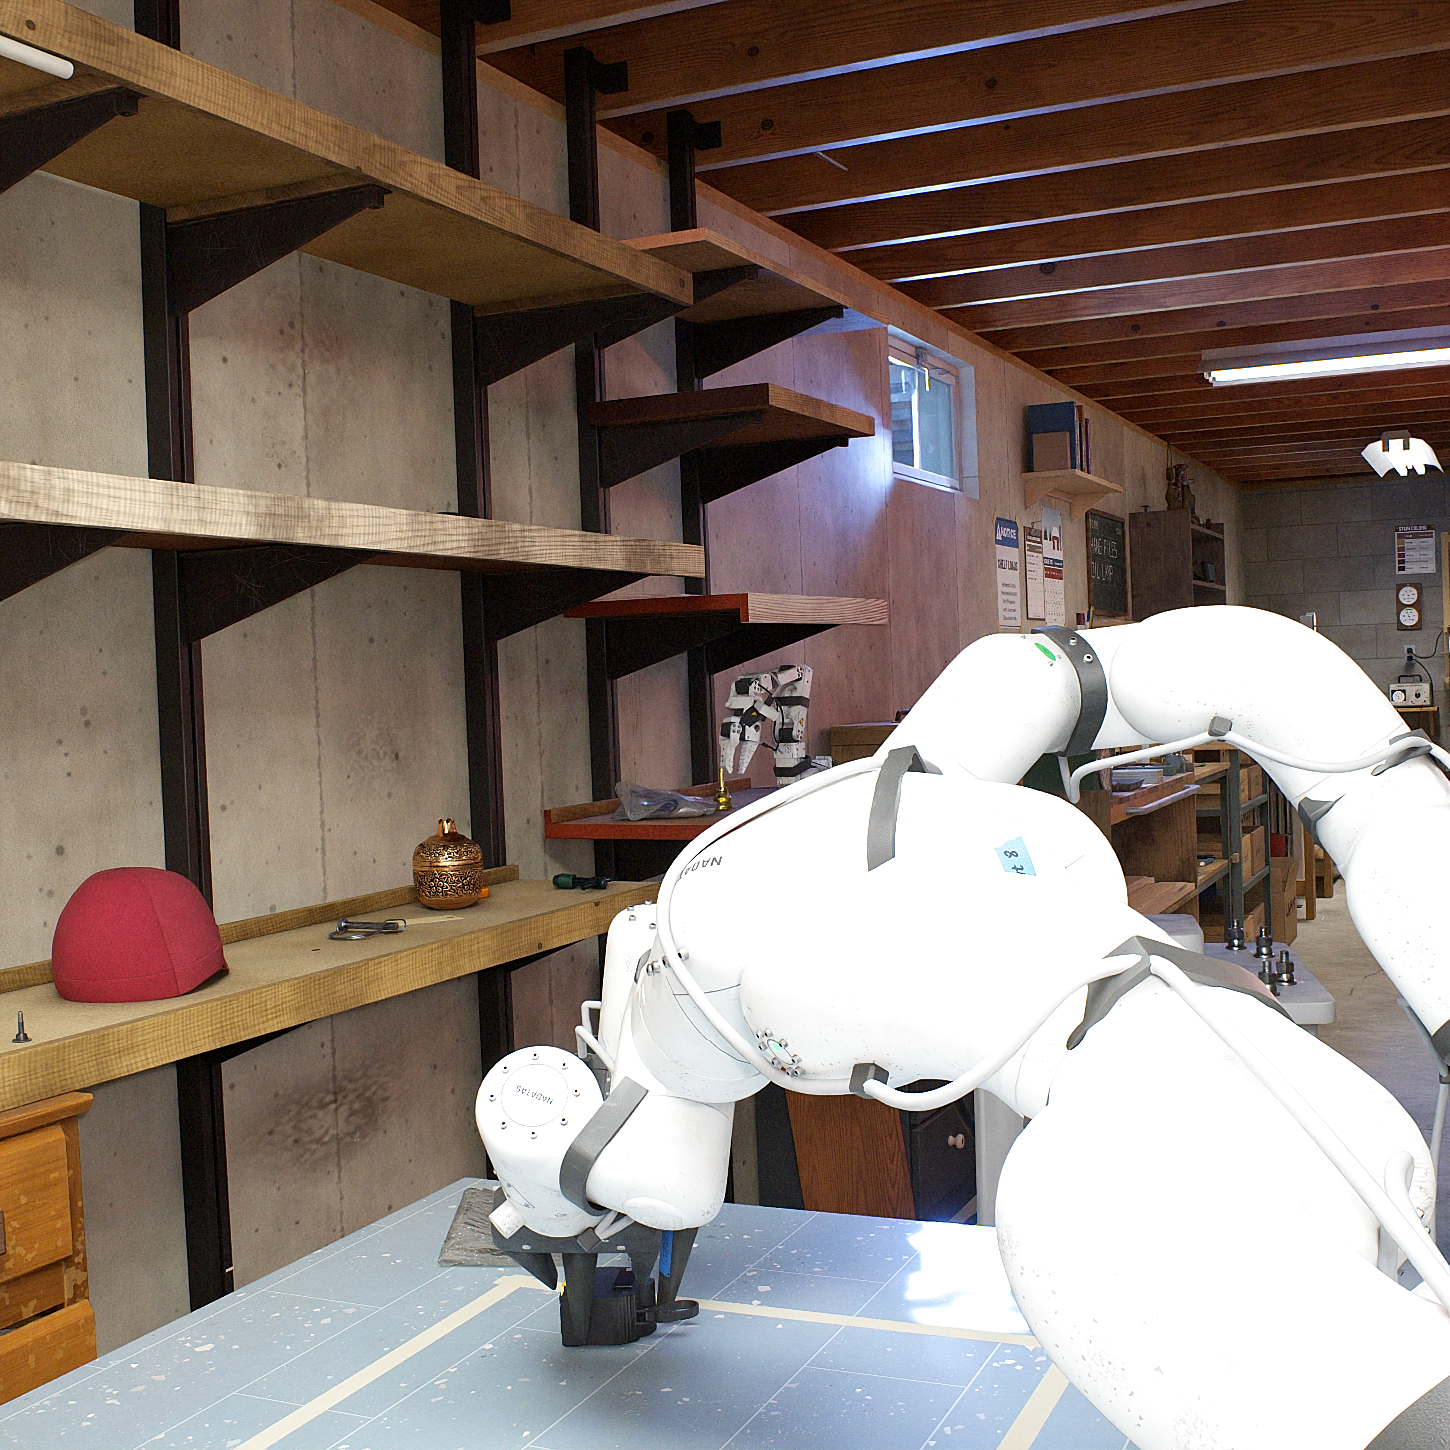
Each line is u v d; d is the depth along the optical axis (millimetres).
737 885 787
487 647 2820
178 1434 1148
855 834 810
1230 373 5869
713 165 3593
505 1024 2841
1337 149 3825
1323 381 6931
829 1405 1165
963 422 5488
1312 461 9662
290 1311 1380
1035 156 3704
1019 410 5939
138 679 2171
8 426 1989
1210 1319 466
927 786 806
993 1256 1453
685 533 3561
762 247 3980
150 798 2185
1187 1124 493
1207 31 3150
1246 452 9029
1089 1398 508
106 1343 2086
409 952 2108
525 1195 1043
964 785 787
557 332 2754
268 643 2398
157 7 2158
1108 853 733
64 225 2071
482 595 2811
